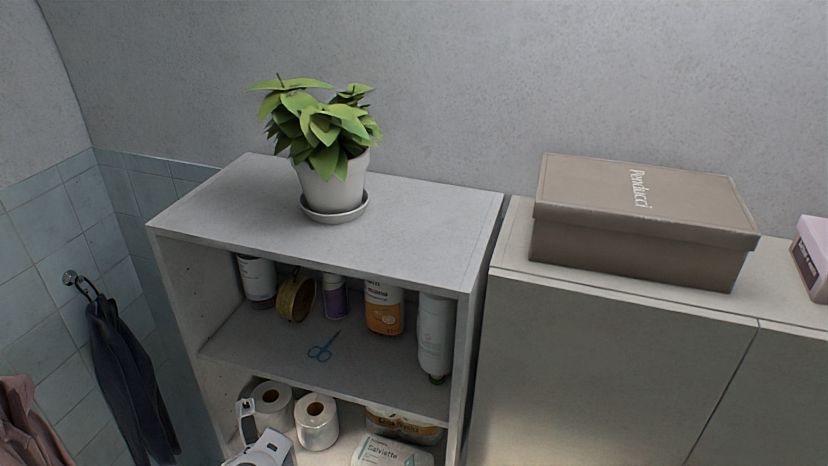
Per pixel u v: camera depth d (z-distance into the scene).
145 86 1.156
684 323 0.746
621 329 0.786
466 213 0.952
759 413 0.794
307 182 0.868
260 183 1.033
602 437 0.927
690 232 0.726
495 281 0.808
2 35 1.072
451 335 0.919
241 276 1.153
